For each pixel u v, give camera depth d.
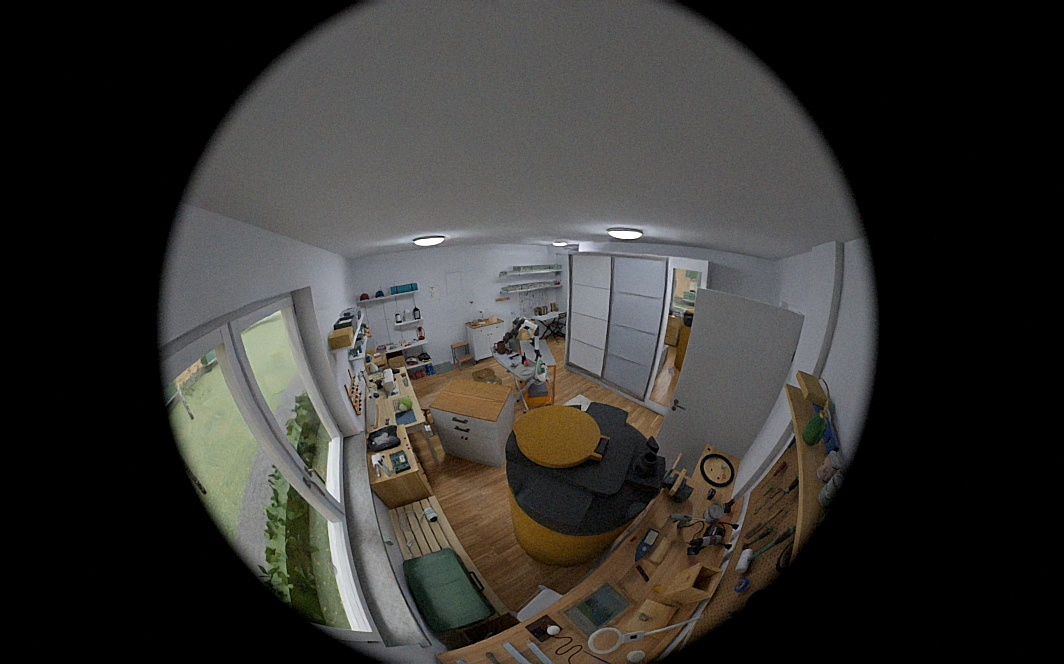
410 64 0.109
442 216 1.201
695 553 0.411
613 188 0.699
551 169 0.570
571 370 4.233
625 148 0.370
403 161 0.407
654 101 0.173
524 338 5.201
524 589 0.812
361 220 0.871
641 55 0.085
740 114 0.092
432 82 0.160
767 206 0.335
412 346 3.659
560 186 0.742
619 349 3.213
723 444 1.123
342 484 0.870
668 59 0.072
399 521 1.020
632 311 2.900
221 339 0.234
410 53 0.089
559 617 0.317
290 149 0.151
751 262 1.638
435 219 1.261
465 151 0.422
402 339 3.897
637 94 0.170
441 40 0.081
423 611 0.334
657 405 2.693
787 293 0.896
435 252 3.885
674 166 0.389
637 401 3.048
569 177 0.634
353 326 1.650
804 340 0.469
